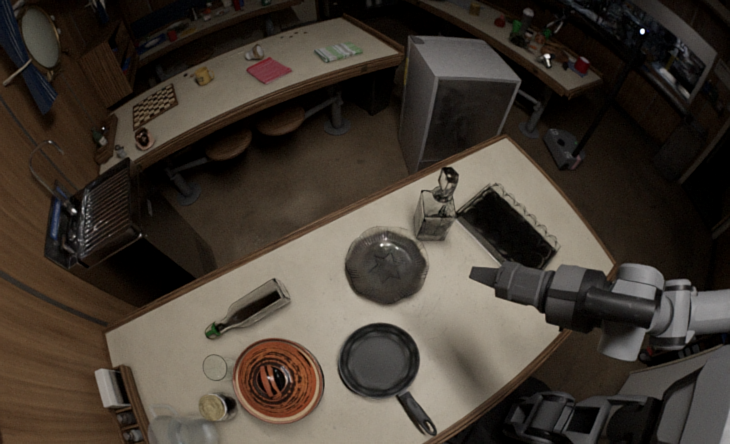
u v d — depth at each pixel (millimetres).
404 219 925
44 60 625
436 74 1170
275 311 791
